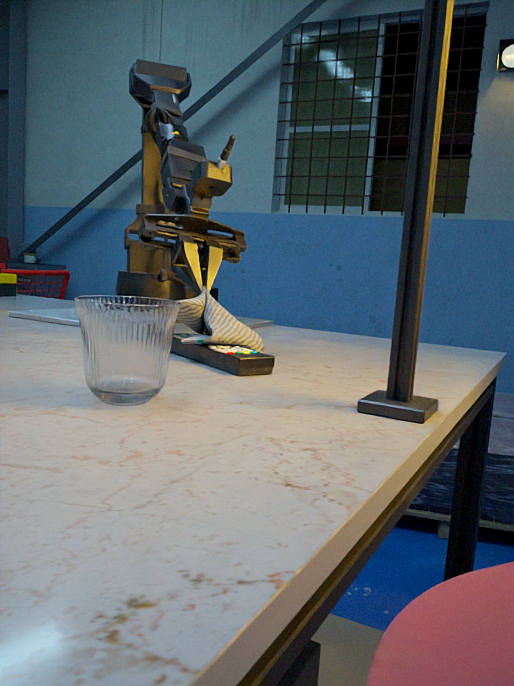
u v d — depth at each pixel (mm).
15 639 202
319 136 5099
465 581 316
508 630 275
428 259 4692
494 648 261
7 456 375
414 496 523
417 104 519
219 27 5302
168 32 5535
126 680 187
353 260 4958
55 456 381
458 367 849
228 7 5247
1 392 534
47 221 6396
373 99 4858
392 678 238
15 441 405
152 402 534
